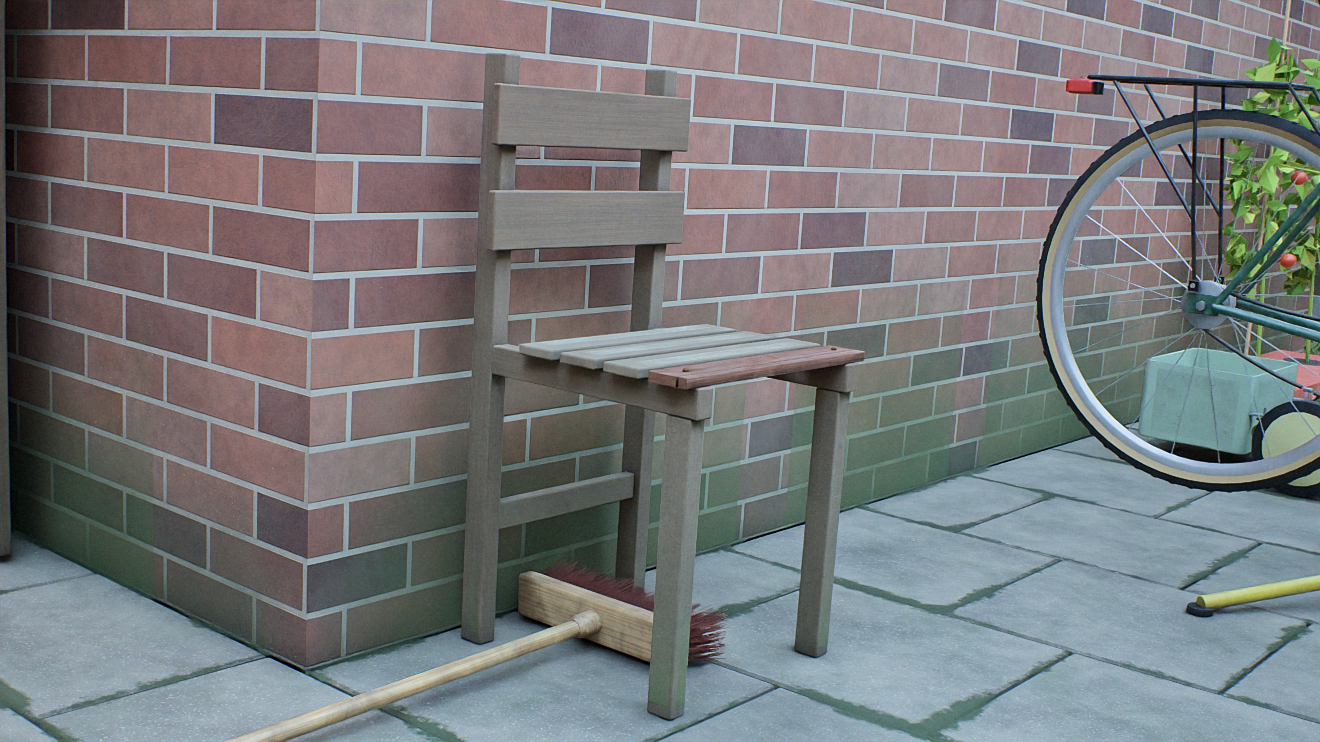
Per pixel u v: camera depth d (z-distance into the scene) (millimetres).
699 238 2419
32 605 2086
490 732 1772
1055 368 2815
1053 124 3370
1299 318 2568
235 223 1928
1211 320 2576
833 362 1985
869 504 2970
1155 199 3924
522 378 1948
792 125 2571
